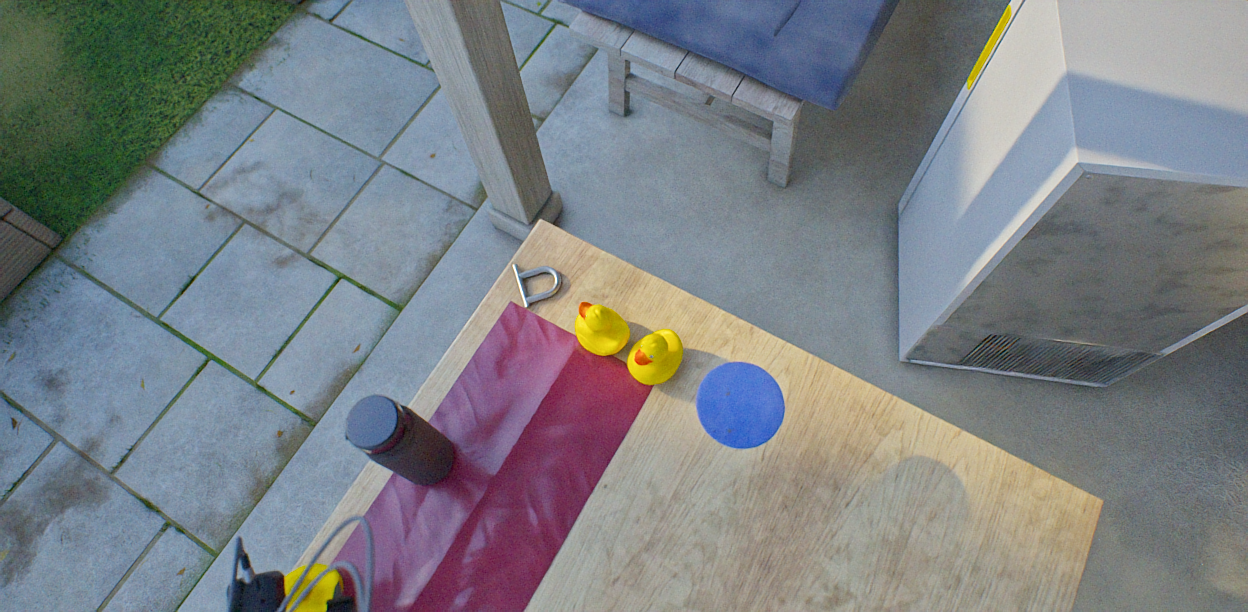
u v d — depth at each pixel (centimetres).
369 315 187.8
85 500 170.5
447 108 216.2
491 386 98.3
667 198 198.7
